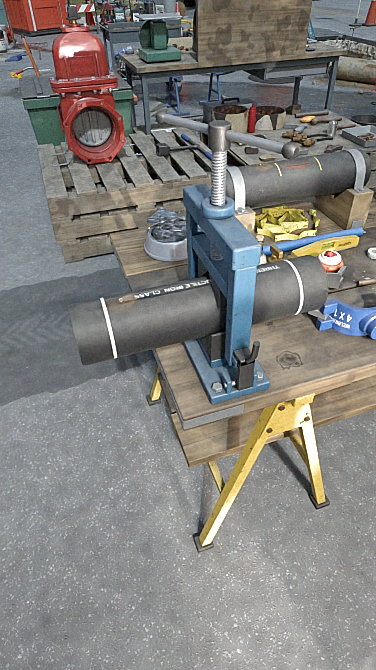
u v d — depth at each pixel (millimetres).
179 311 812
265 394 878
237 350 803
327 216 1457
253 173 1219
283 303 871
